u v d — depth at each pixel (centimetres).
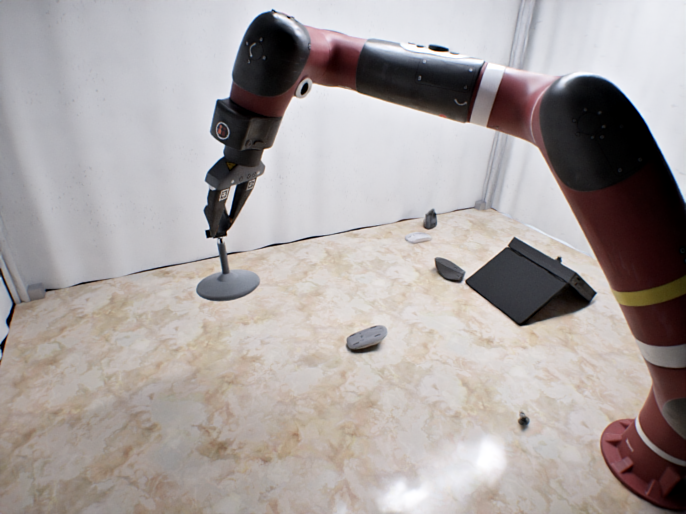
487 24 147.9
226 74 112.7
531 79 52.6
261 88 51.9
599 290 130.3
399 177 161.0
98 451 70.7
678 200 37.9
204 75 110.2
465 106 56.0
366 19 125.1
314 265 135.7
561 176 41.9
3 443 69.5
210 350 97.0
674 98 116.2
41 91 92.5
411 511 65.1
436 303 119.6
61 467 67.0
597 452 75.9
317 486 68.3
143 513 61.7
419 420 82.0
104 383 85.2
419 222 172.0
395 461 73.4
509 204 183.8
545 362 98.8
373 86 60.6
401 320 111.6
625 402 87.6
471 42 147.8
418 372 94.2
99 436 73.5
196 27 103.4
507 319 114.1
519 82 52.9
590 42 134.5
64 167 102.8
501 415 83.8
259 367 93.0
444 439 78.1
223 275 75.5
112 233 116.3
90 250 115.9
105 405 80.1
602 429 80.9
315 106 131.3
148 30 98.1
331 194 149.2
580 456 75.1
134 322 104.3
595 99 38.0
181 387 86.1
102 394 82.5
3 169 95.9
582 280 114.7
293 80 53.0
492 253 150.0
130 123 106.5
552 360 99.5
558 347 104.1
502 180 183.2
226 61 111.1
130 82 101.9
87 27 91.1
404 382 91.2
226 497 65.4
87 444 71.7
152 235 123.8
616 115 37.4
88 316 105.1
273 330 105.0
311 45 54.1
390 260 141.3
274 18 48.8
